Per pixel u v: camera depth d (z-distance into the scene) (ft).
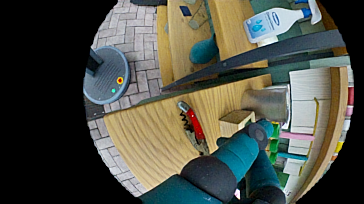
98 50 1.006
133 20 1.990
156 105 0.348
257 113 0.672
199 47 1.429
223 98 0.633
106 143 1.339
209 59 1.603
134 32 2.116
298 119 1.247
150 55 2.588
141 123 0.297
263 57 0.511
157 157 0.316
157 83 2.761
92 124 1.106
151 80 2.624
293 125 1.320
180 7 1.599
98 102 1.078
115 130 0.215
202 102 0.514
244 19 1.003
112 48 1.296
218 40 0.730
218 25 0.690
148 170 0.270
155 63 2.717
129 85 2.126
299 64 1.146
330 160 0.561
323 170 0.588
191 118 0.425
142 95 2.404
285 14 0.602
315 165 0.874
